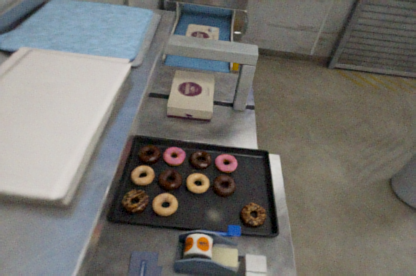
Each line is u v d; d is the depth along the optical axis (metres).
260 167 1.207
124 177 1.096
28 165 0.340
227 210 1.046
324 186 2.307
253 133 1.355
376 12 3.175
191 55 1.255
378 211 2.188
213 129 1.347
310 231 2.011
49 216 0.321
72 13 0.662
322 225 2.054
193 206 1.044
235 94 1.431
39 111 0.406
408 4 3.087
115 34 0.611
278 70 3.510
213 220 1.012
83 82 0.464
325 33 3.432
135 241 0.933
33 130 0.380
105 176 0.367
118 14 0.682
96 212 0.331
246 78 1.319
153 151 1.177
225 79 1.653
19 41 0.555
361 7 3.113
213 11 2.378
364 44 3.440
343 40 3.390
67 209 0.330
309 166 2.444
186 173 1.146
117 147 0.403
